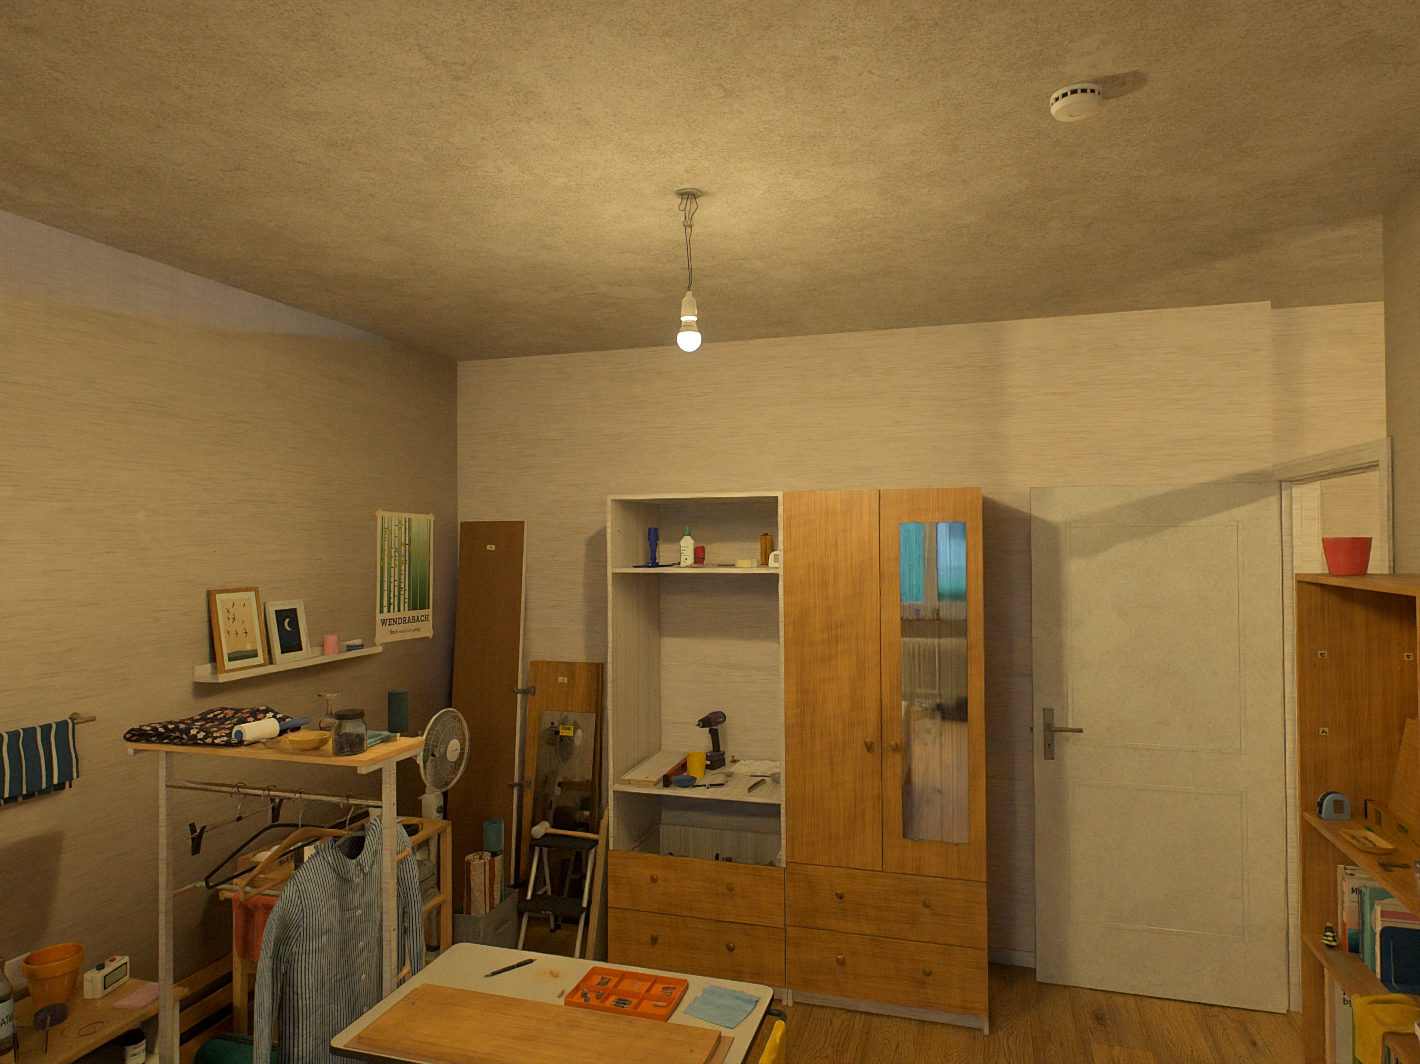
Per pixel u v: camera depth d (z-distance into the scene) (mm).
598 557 4354
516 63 1728
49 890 2570
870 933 3346
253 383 3311
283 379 3453
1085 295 3422
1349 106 1926
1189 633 3463
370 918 2270
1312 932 2360
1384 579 2021
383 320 3729
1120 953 3523
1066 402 3738
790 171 2246
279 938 2040
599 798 4339
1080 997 3500
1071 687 3582
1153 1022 3316
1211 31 1636
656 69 1754
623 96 1860
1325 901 2352
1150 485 3509
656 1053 1827
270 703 3373
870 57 1716
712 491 4187
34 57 1694
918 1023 3321
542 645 4438
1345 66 1761
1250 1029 3264
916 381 3919
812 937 3410
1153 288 3332
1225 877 3418
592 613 4360
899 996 3313
